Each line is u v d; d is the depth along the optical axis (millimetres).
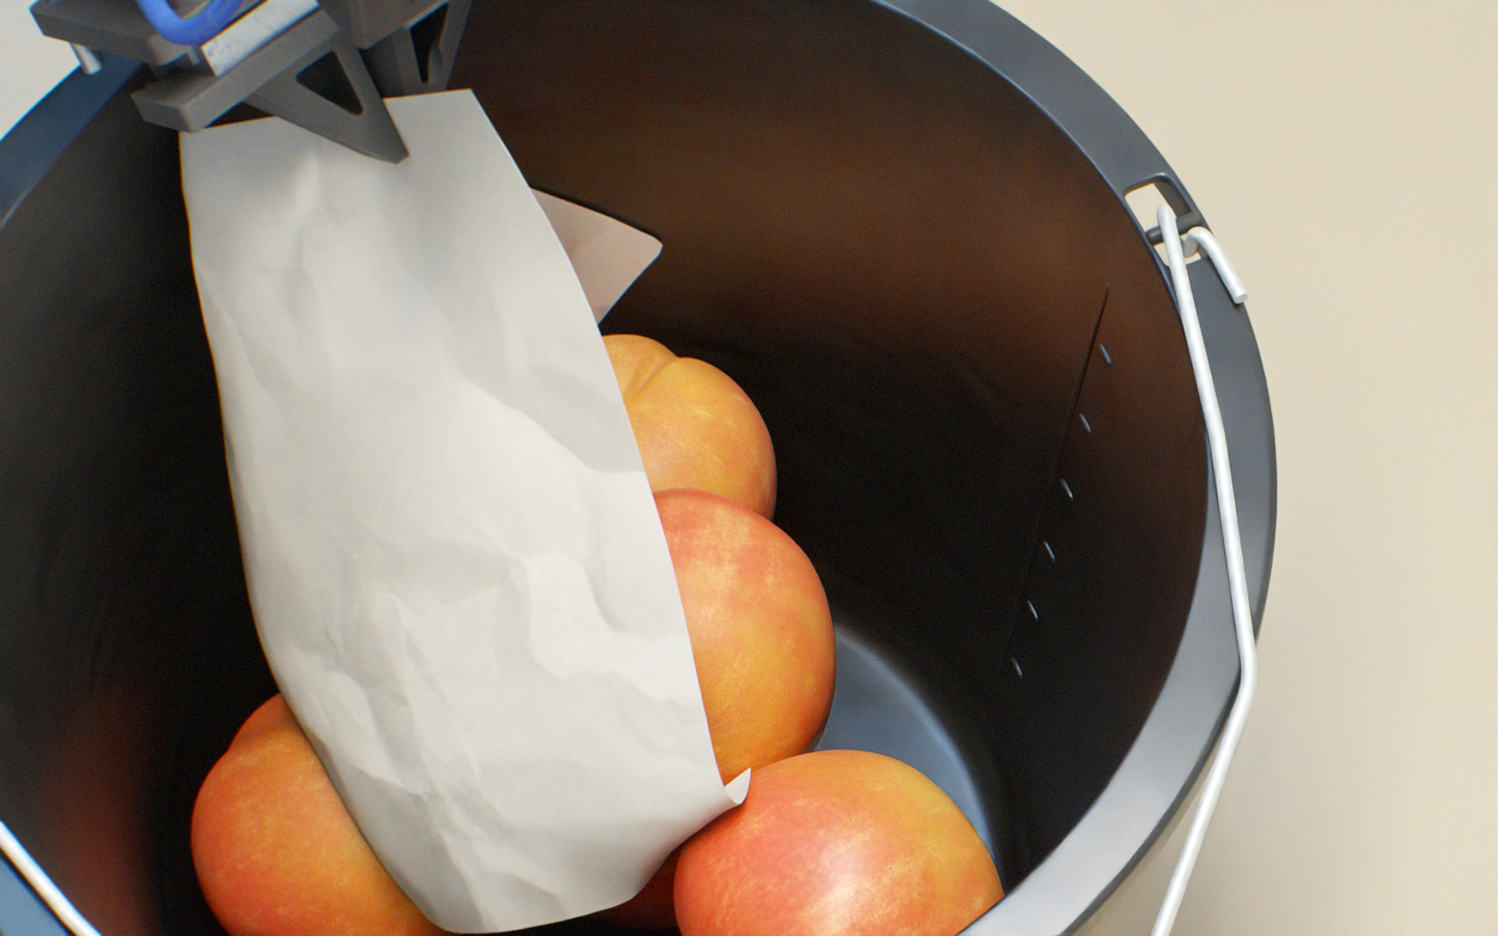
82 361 951
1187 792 855
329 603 968
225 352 953
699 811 934
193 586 1042
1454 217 1249
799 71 975
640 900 1051
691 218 1031
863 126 982
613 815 944
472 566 942
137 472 994
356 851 1015
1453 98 1270
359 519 952
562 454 916
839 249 1024
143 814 1025
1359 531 1194
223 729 1083
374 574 957
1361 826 1149
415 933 1034
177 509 1020
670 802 935
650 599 920
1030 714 1087
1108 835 849
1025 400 1012
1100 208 933
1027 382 1006
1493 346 1228
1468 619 1183
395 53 873
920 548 1104
